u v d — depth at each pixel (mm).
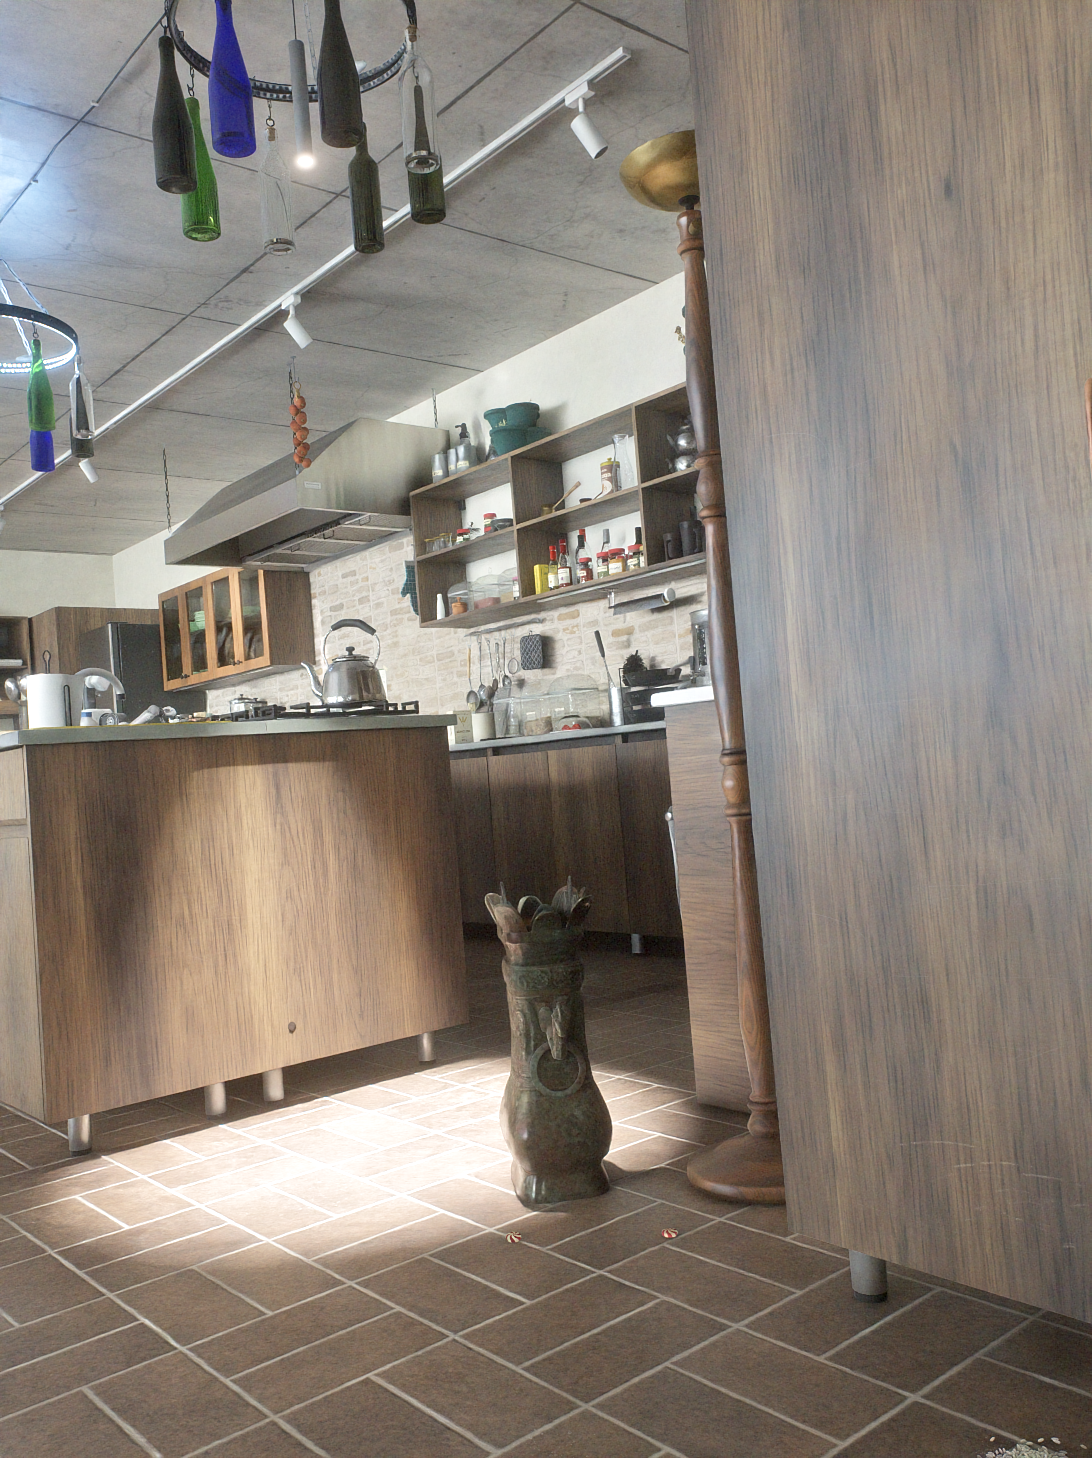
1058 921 1365
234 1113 2909
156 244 4556
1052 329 1347
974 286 1415
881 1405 1409
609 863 4782
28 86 3520
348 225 4517
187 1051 2760
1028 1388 1424
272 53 3445
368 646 7174
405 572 6233
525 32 3438
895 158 1489
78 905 2632
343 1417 1475
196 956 2790
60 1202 2363
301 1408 1505
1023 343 1372
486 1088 2948
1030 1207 1404
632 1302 1721
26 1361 1699
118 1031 2666
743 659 1697
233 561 7321
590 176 4290
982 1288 1455
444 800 3261
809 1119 1640
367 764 3118
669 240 4864
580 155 4140
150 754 2759
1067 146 1329
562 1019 2078
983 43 1398
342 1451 1401
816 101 1574
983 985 1437
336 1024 3003
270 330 5477
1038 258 1356
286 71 3535
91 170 4000
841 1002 1592
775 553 1648
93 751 2678
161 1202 2312
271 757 2948
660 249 4942
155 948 2731
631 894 4693
